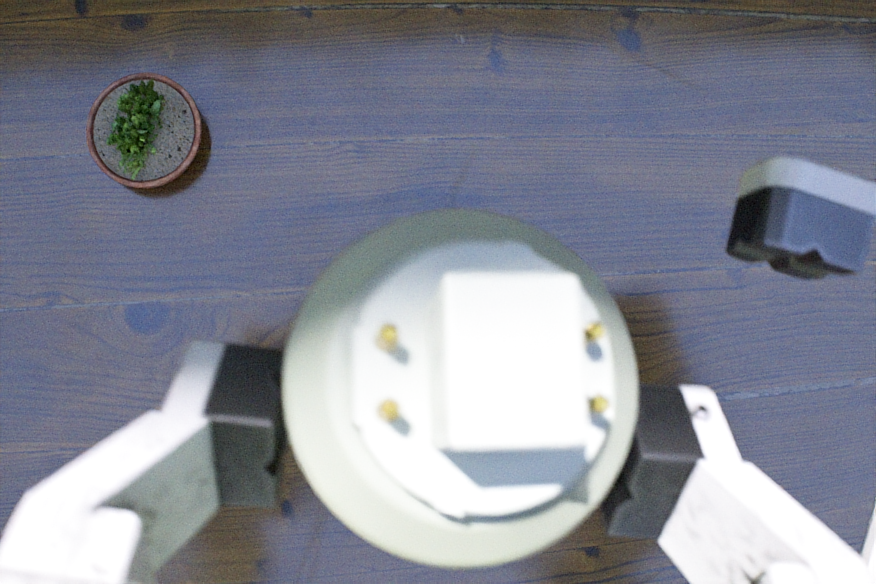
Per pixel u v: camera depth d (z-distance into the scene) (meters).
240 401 0.097
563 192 0.463
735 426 0.478
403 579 0.447
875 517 0.131
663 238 0.472
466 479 0.084
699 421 0.104
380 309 0.086
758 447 0.480
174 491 0.093
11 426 0.416
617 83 0.469
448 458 0.084
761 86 0.483
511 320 0.072
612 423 0.094
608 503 0.109
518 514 0.090
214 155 0.434
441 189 0.452
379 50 0.448
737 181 0.480
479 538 0.090
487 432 0.070
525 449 0.085
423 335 0.086
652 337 0.470
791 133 0.486
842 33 0.493
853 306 0.492
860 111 0.494
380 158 0.447
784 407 0.483
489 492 0.084
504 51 0.458
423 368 0.085
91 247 0.423
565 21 0.464
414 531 0.089
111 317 0.425
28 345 0.418
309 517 0.440
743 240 0.117
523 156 0.459
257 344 0.437
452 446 0.070
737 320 0.479
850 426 0.491
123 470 0.084
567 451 0.086
